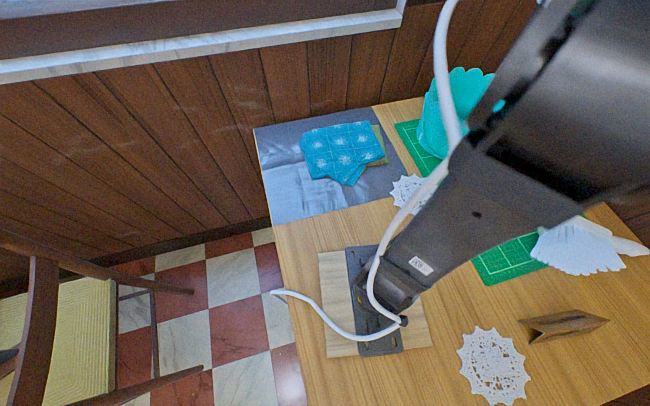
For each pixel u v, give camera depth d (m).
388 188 0.537
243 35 0.488
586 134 0.089
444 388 0.372
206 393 0.959
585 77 0.082
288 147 0.587
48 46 0.440
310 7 0.500
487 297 0.435
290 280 0.443
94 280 0.709
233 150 0.737
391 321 0.397
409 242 0.229
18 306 0.674
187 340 1.042
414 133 0.613
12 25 0.404
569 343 0.403
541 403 0.365
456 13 0.557
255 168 0.842
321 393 0.367
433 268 0.229
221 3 0.454
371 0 0.519
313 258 0.463
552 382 0.378
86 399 0.531
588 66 0.081
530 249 0.475
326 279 0.436
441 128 0.509
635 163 0.085
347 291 0.427
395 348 0.379
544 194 0.114
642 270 0.462
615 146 0.086
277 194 0.526
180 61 0.487
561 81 0.085
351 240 0.481
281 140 0.597
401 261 0.252
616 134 0.084
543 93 0.089
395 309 0.332
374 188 0.536
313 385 0.371
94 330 0.651
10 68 0.429
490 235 0.160
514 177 0.118
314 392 0.367
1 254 0.866
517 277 0.452
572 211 0.111
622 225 0.505
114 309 0.691
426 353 0.393
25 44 0.429
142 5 0.427
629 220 0.540
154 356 0.786
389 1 0.531
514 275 0.451
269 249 1.235
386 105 0.663
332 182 0.542
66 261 0.576
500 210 0.139
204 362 1.006
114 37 0.455
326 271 0.443
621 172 0.090
